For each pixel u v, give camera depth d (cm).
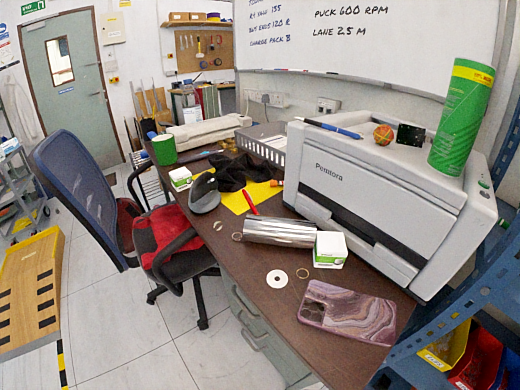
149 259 66.8
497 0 14.8
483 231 15.2
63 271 104.9
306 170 37.0
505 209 28.2
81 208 38.8
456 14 24.6
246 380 68.5
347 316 24.6
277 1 63.2
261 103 94.5
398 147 33.0
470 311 18.7
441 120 23.1
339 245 31.6
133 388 59.3
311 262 34.1
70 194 36.1
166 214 86.1
